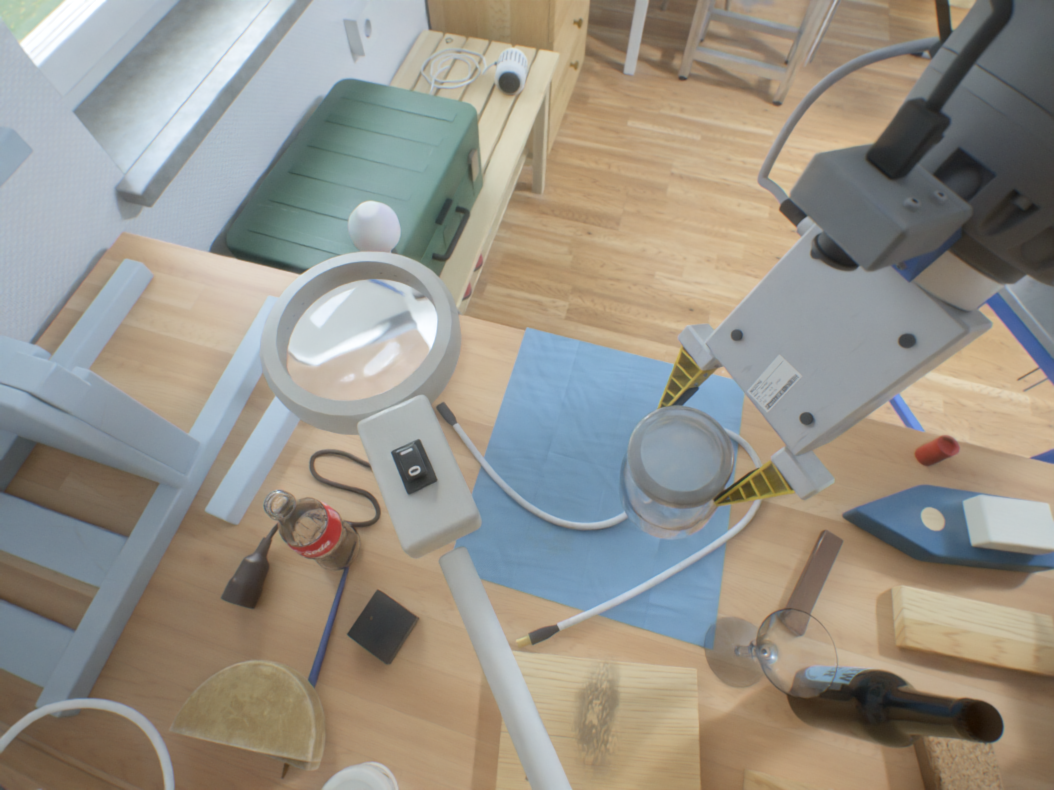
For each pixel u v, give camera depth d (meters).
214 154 0.984
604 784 0.483
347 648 0.550
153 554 0.574
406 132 1.123
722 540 0.586
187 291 0.746
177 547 0.594
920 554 0.568
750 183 2.024
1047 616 0.540
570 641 0.552
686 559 0.579
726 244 1.897
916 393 1.641
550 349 0.701
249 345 0.672
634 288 1.816
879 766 0.501
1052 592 0.567
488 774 0.502
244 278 0.755
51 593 0.573
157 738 0.388
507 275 1.842
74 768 0.496
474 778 0.500
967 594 0.567
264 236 1.006
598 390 0.675
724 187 2.016
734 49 2.381
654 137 2.135
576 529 0.600
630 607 0.565
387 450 0.267
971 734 0.323
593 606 0.565
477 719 0.522
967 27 0.176
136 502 0.616
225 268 0.763
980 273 0.195
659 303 1.789
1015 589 0.569
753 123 2.169
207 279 0.755
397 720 0.521
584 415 0.660
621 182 2.028
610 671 0.523
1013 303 0.737
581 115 2.193
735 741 0.512
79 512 0.611
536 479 0.626
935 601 0.548
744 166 2.064
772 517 0.605
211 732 0.464
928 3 2.544
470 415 0.662
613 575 0.579
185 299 0.740
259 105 1.064
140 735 0.516
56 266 0.753
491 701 0.528
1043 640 0.530
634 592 0.564
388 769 0.504
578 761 0.491
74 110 0.885
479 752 0.510
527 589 0.573
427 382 0.288
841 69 0.240
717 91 2.256
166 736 0.515
